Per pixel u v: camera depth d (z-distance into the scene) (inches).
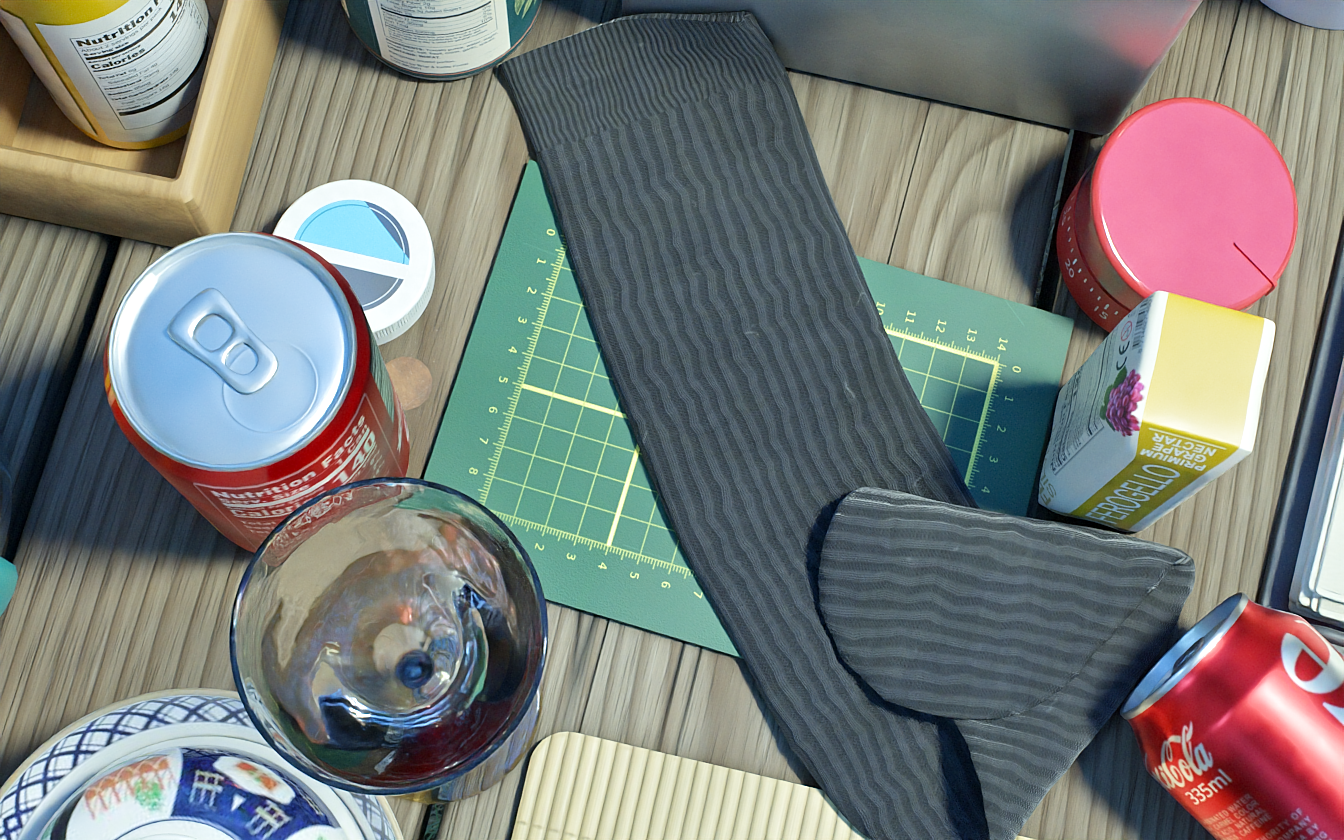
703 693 22.56
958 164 24.25
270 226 23.71
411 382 23.28
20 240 23.54
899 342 23.53
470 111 24.17
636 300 23.34
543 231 23.69
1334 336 23.74
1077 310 23.86
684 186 23.74
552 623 22.68
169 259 18.79
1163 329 19.57
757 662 22.37
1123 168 22.31
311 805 19.71
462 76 24.06
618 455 23.06
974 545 22.06
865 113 24.37
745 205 23.71
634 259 23.46
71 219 23.21
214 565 22.69
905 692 21.94
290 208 23.04
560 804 22.03
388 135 24.05
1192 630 22.50
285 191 23.82
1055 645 22.01
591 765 22.15
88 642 22.42
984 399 23.40
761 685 22.39
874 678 22.08
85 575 22.60
